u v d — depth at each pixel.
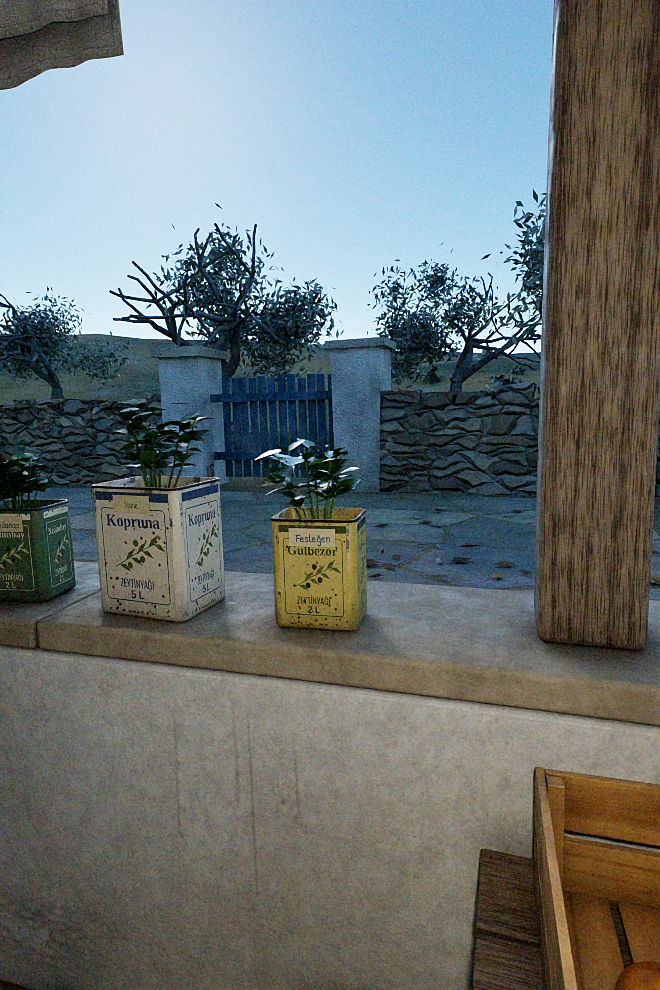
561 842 0.573
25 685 0.861
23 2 0.817
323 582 0.760
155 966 0.865
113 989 0.897
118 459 6.885
